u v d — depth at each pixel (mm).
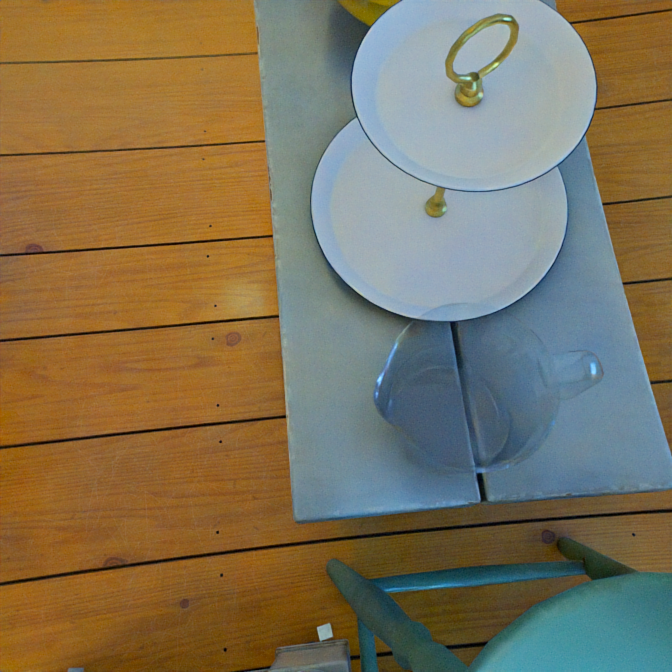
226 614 910
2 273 1078
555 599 346
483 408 495
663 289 1075
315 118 582
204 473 972
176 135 1170
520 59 430
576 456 484
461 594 919
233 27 1247
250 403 1008
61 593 919
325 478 477
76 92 1196
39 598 918
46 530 947
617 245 1101
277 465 976
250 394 1012
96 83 1203
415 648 482
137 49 1228
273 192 558
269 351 1036
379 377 503
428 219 548
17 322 1050
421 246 539
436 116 416
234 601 915
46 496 962
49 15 1248
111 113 1182
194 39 1237
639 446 487
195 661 892
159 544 940
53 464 977
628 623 338
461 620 909
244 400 1009
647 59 1224
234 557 933
